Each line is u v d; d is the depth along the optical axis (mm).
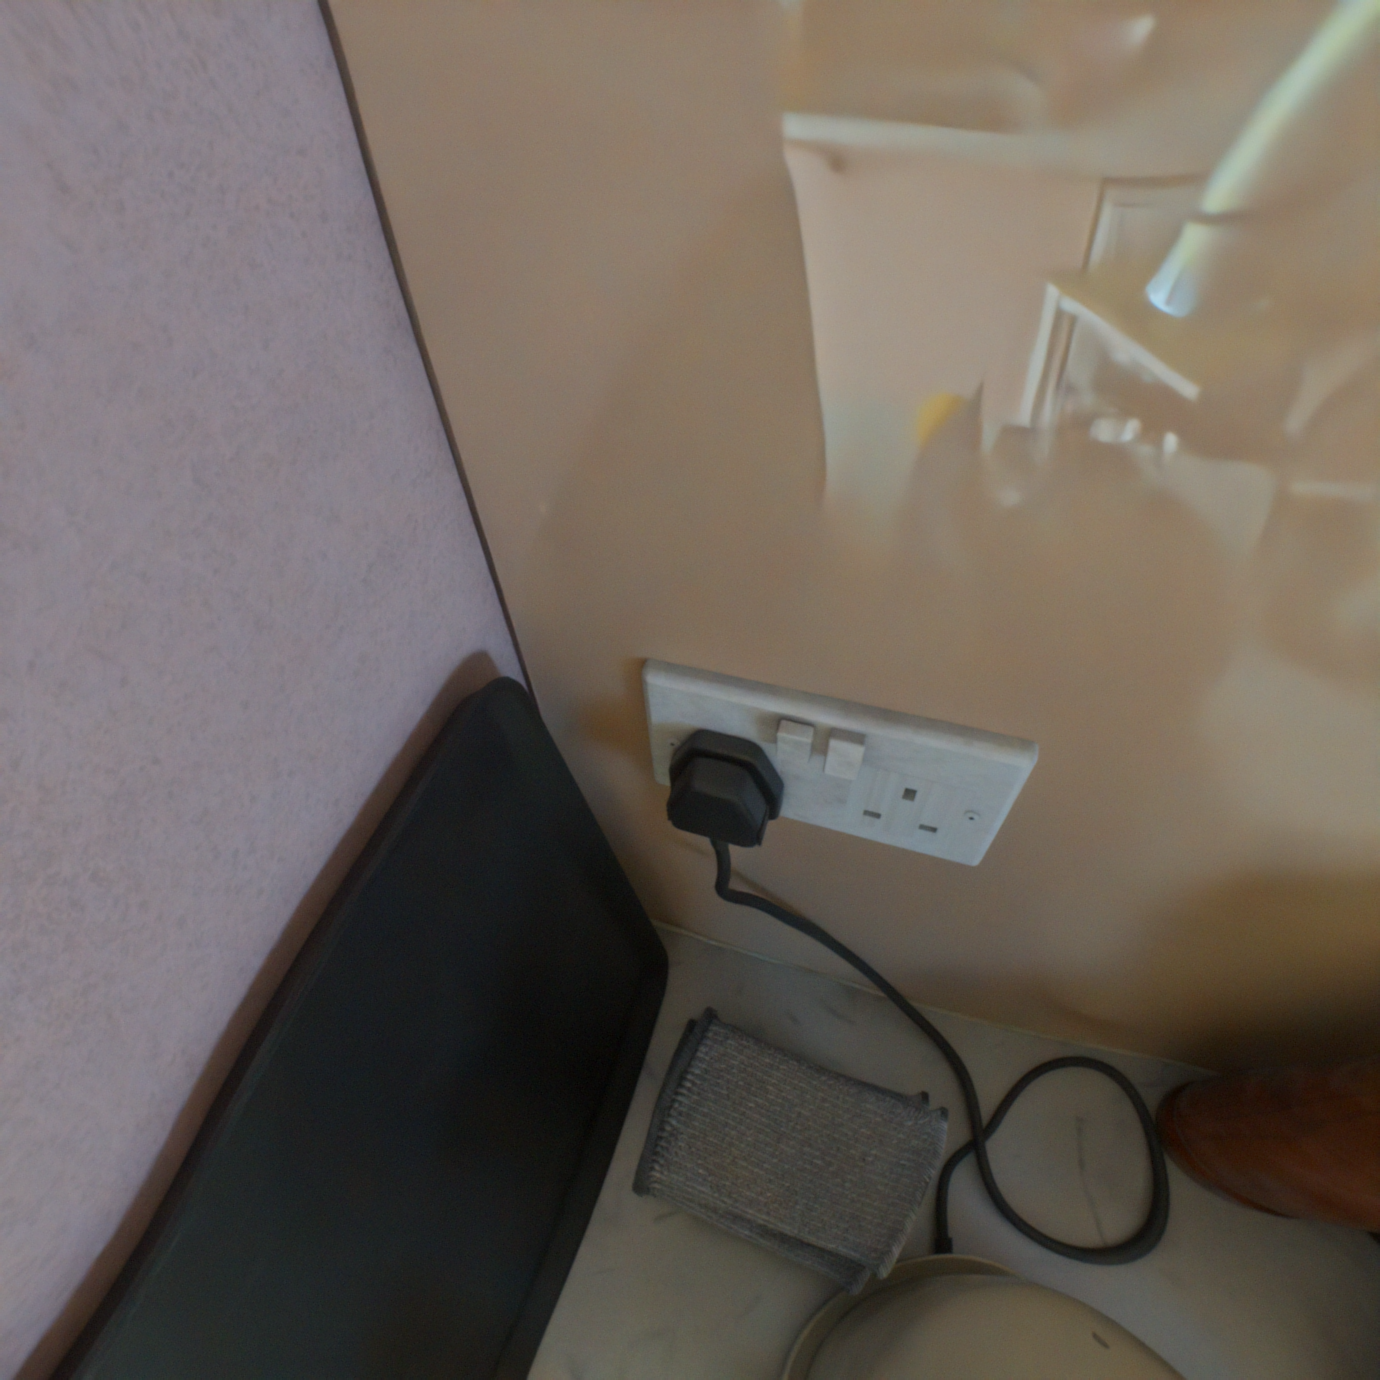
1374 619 191
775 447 225
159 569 173
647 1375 393
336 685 241
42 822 156
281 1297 244
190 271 159
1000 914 382
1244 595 201
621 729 373
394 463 245
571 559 292
